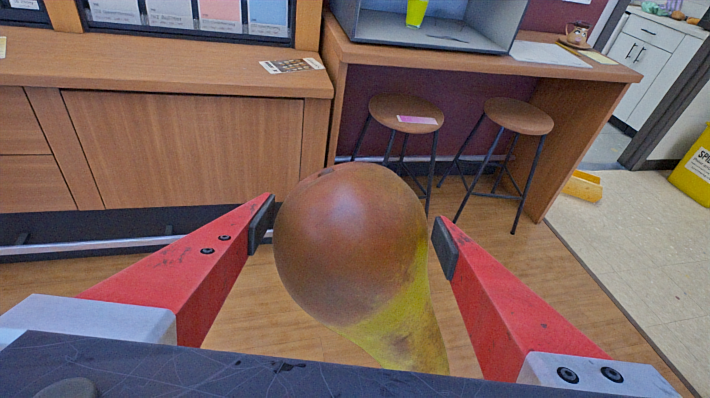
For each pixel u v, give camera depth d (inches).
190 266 3.49
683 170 105.90
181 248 3.79
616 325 65.30
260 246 65.81
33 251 51.38
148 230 57.79
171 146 48.16
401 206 5.43
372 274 5.03
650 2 121.63
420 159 81.61
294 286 5.38
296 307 57.68
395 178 5.83
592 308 67.40
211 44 51.81
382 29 52.19
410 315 5.83
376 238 5.05
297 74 48.78
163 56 46.30
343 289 5.06
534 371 2.74
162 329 2.57
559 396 2.04
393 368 6.25
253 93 45.01
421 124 58.39
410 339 5.95
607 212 92.15
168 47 48.64
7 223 51.02
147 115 44.75
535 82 81.01
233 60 48.86
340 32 51.34
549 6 70.04
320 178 5.60
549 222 84.95
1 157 43.79
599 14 73.79
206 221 59.46
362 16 55.79
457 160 82.06
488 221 81.73
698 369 61.06
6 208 48.22
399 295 5.38
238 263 4.47
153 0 48.84
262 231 5.25
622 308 68.47
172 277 3.28
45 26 46.63
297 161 54.62
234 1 50.92
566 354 3.06
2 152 43.44
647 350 62.30
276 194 57.78
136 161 48.35
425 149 85.97
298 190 5.74
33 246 50.92
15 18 45.43
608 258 78.80
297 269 5.19
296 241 5.16
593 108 68.32
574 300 68.17
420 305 6.01
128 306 2.67
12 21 45.70
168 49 48.16
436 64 49.78
